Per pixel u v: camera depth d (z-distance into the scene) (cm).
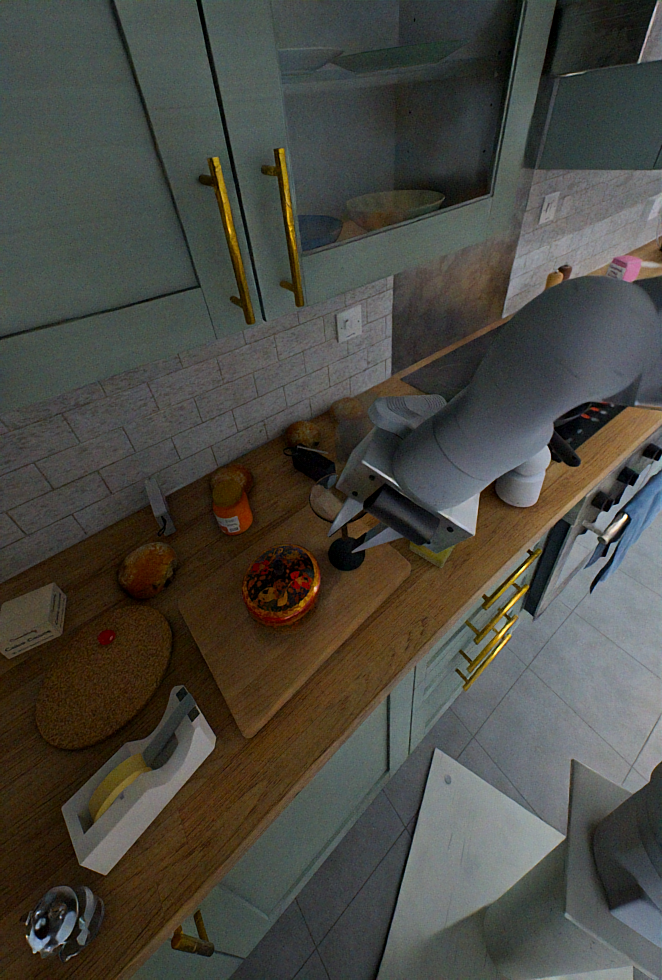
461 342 145.4
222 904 68.6
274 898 90.4
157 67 37.1
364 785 100.2
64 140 36.0
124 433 83.7
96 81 35.7
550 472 93.0
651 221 201.4
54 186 36.8
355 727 60.8
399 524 36.4
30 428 73.2
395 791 121.5
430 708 111.8
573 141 119.5
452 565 76.4
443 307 131.8
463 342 145.3
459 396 30.7
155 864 50.8
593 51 61.8
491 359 26.8
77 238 39.3
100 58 35.3
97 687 64.7
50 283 39.5
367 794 104.9
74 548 87.1
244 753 57.6
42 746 60.9
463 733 130.3
